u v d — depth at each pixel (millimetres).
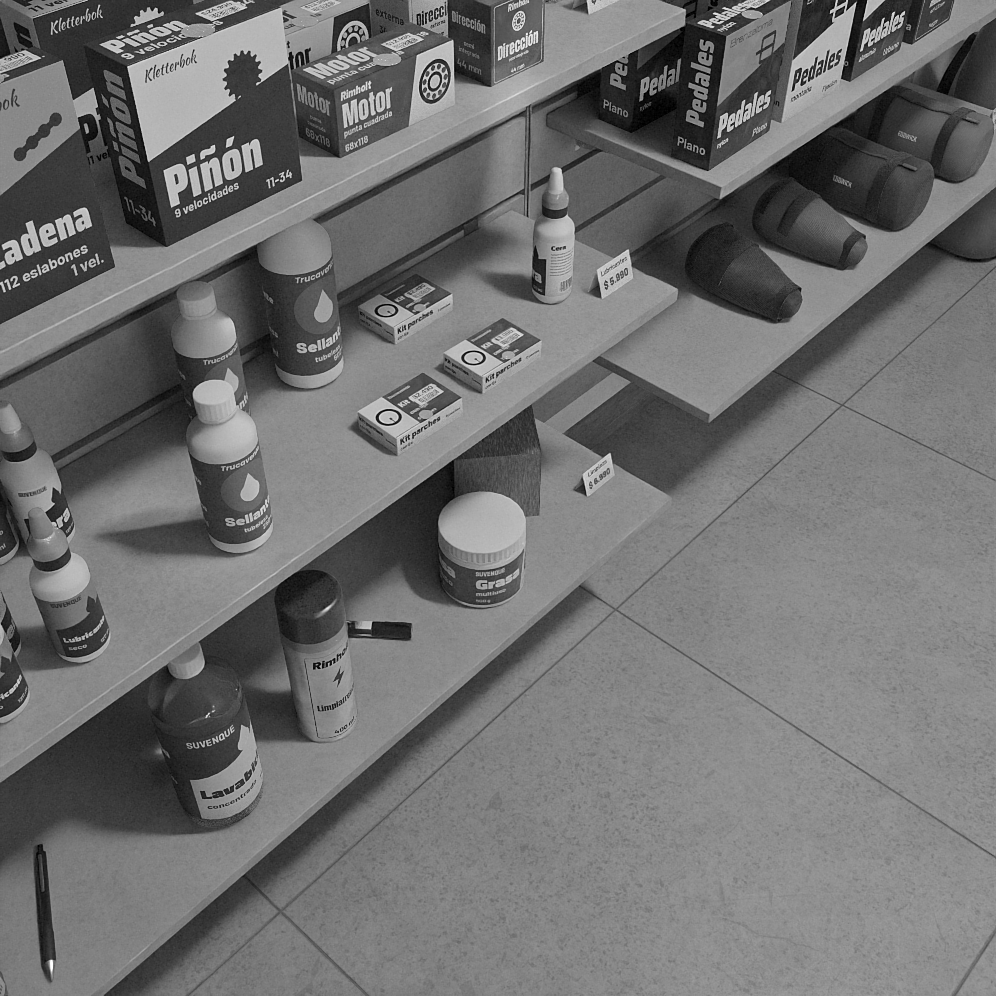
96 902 1131
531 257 1378
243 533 1020
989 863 1416
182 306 1044
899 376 2077
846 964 1328
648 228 1725
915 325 2185
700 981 1313
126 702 1296
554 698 1584
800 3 1308
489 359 1205
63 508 1023
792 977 1317
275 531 1062
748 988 1308
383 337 1267
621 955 1334
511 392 1203
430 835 1439
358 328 1279
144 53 763
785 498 1858
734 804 1471
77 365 1080
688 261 1653
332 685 1200
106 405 1127
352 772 1236
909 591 1722
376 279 1332
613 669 1619
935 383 2064
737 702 1581
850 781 1495
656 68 1357
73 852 1168
